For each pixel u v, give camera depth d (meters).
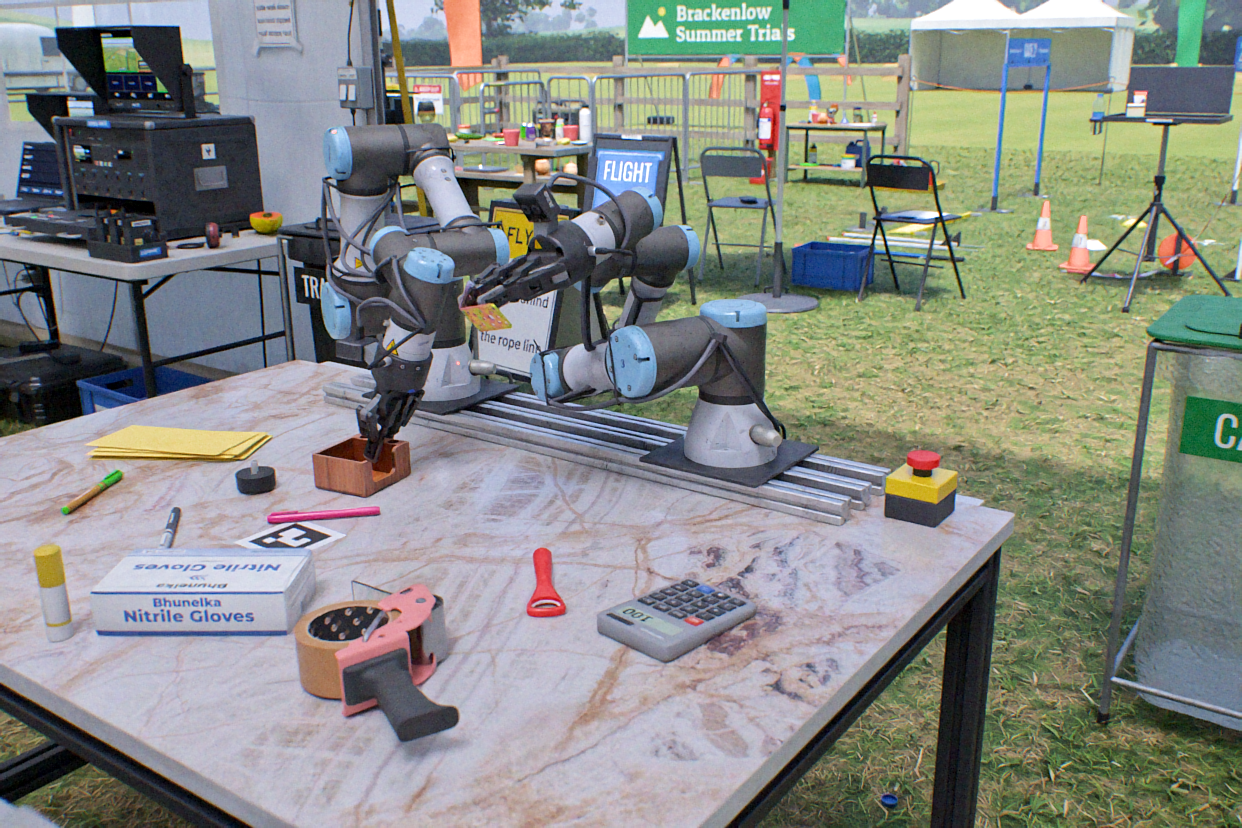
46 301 4.846
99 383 4.131
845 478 1.512
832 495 1.454
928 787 2.160
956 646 1.504
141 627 1.174
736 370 1.488
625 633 1.148
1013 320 5.850
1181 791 2.118
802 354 5.228
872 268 6.759
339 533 1.427
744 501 1.510
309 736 1.004
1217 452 2.094
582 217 1.427
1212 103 6.112
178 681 1.093
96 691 1.077
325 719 1.029
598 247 1.387
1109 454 3.893
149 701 1.060
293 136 4.006
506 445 1.738
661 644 1.116
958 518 1.459
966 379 4.816
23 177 4.630
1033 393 4.614
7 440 1.780
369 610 1.120
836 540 1.396
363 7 3.642
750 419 1.534
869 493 1.496
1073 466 3.808
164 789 1.026
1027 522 3.323
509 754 0.976
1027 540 3.239
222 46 4.105
